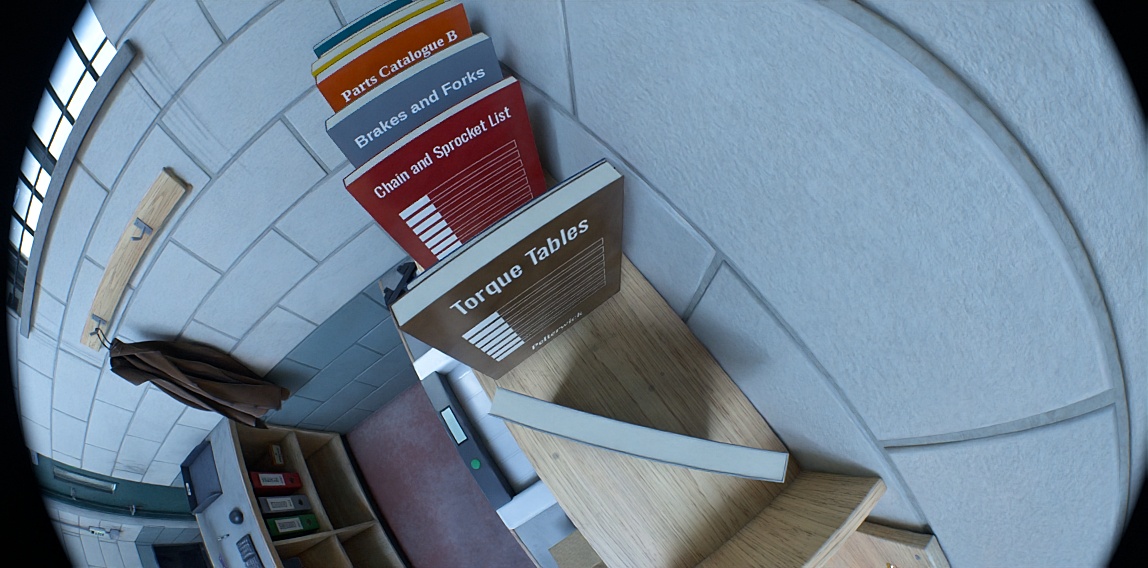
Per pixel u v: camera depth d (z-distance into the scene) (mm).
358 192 288
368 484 1625
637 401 417
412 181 325
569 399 424
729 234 263
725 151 209
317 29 418
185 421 721
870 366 191
